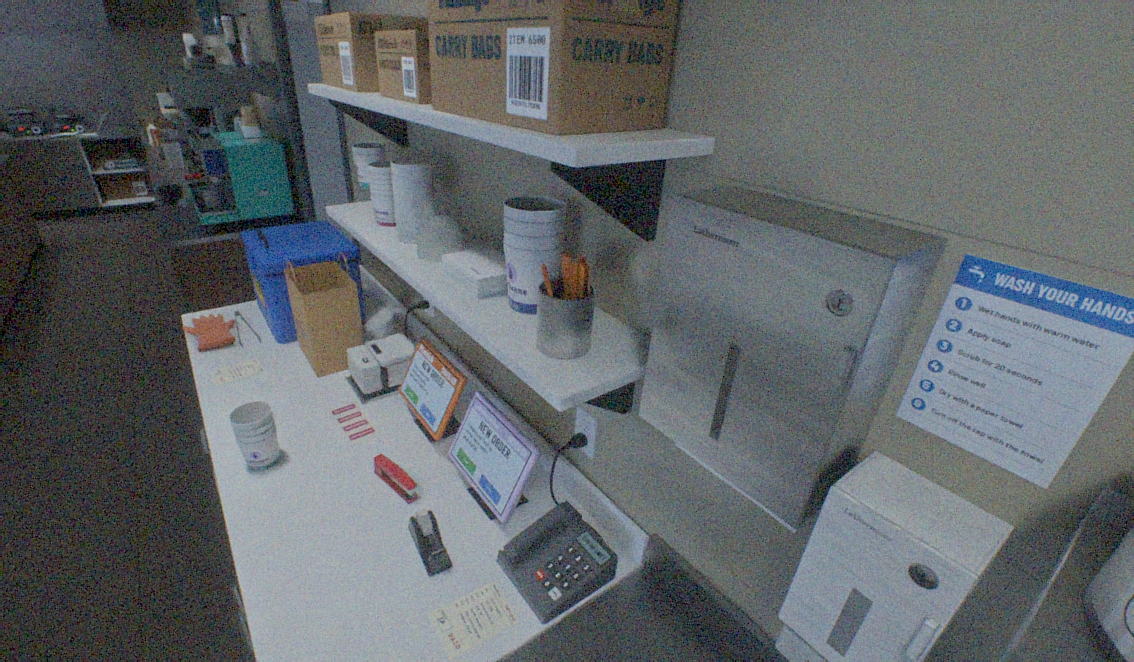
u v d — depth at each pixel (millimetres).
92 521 2264
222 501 1245
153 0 6265
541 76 682
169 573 2057
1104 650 375
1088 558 453
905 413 626
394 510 1243
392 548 1147
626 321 1010
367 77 1253
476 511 1251
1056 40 448
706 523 961
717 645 979
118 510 2323
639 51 716
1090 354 478
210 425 1491
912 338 602
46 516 2276
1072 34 438
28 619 1864
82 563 2079
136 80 6466
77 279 4537
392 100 1089
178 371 3327
